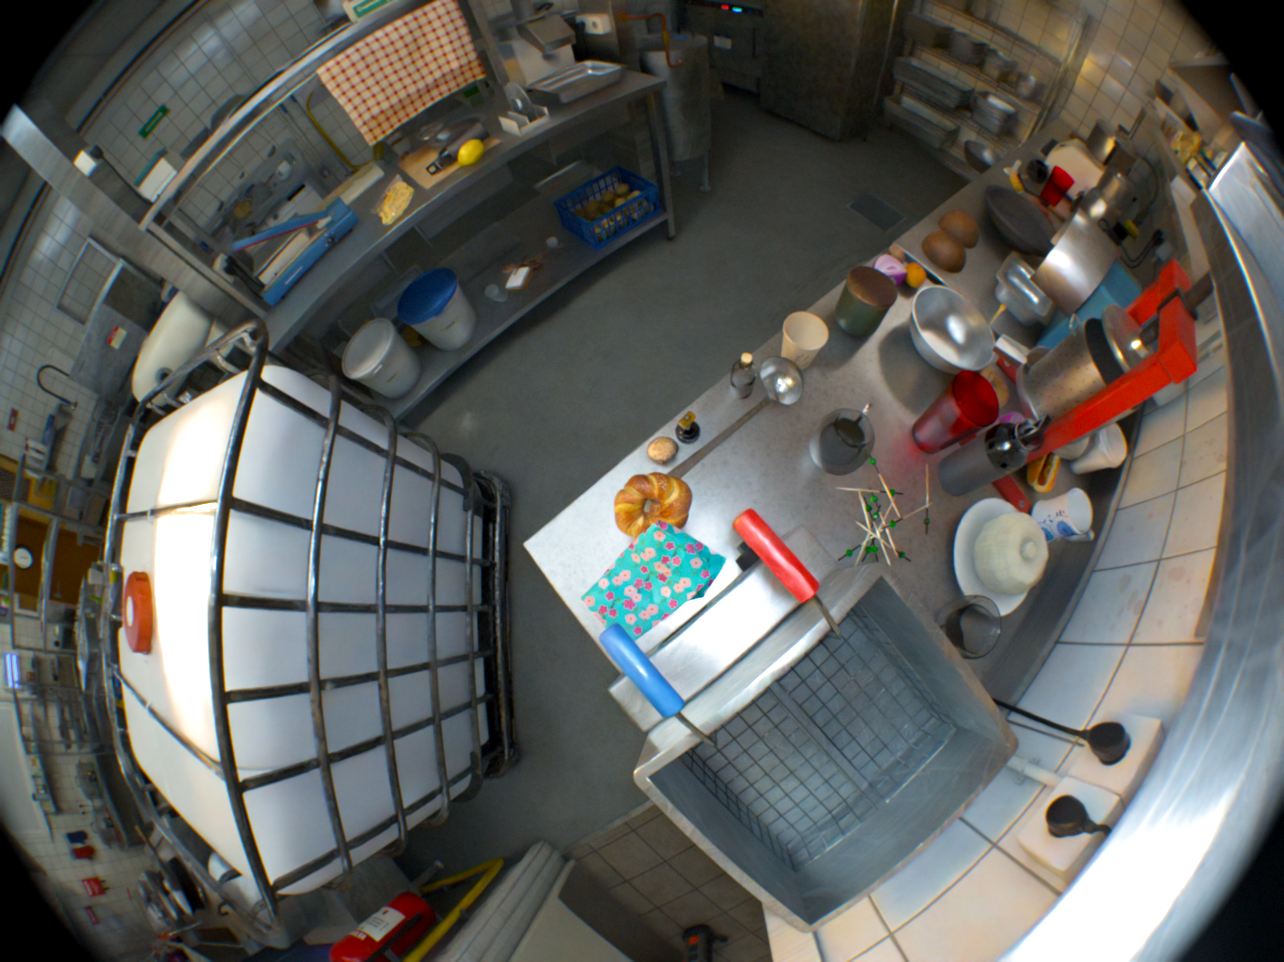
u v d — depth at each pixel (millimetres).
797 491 595
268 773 387
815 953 223
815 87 1729
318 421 669
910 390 610
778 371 629
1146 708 145
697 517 607
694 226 1914
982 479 458
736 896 1050
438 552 1086
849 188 1895
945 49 1087
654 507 578
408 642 908
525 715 1385
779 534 582
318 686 557
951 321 612
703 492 615
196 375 1737
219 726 322
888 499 569
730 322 1715
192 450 521
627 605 569
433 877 1183
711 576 552
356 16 442
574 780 1290
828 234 1801
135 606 398
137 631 381
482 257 1795
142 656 420
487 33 723
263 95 446
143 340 1236
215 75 695
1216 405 178
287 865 334
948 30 918
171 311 696
